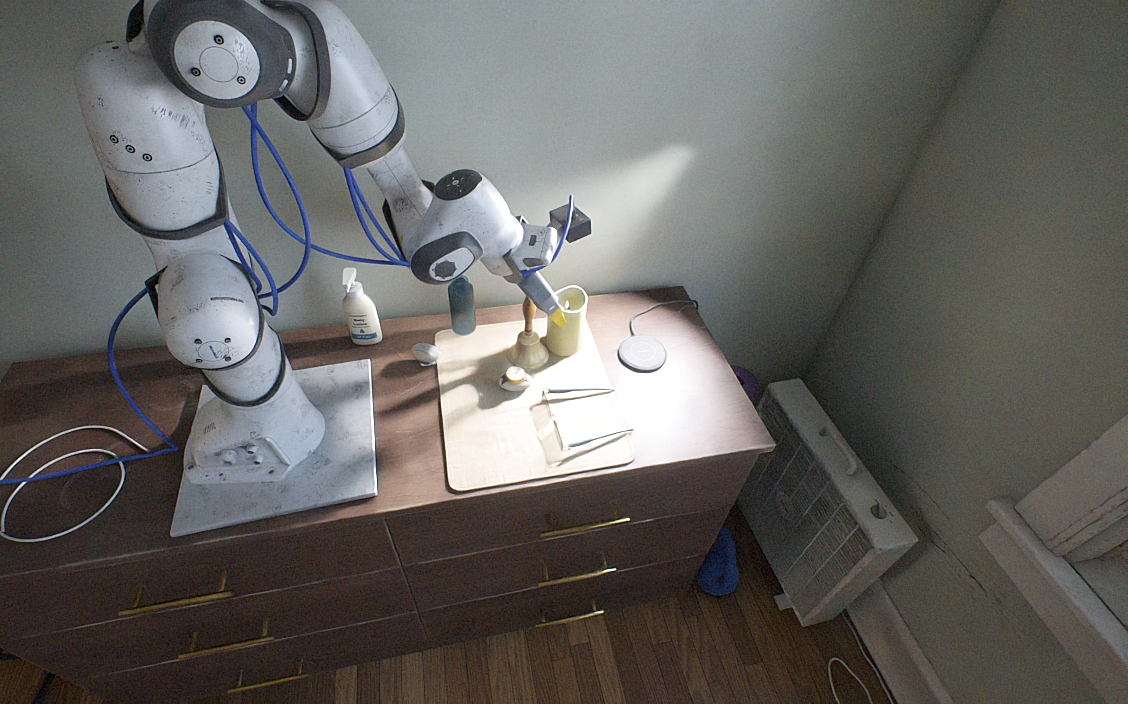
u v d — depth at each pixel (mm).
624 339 1206
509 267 905
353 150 678
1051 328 1014
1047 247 1003
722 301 1442
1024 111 1013
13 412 1022
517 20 886
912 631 1438
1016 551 1113
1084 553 1006
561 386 1102
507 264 900
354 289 1074
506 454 988
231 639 1150
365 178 1015
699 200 1204
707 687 1508
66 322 1093
